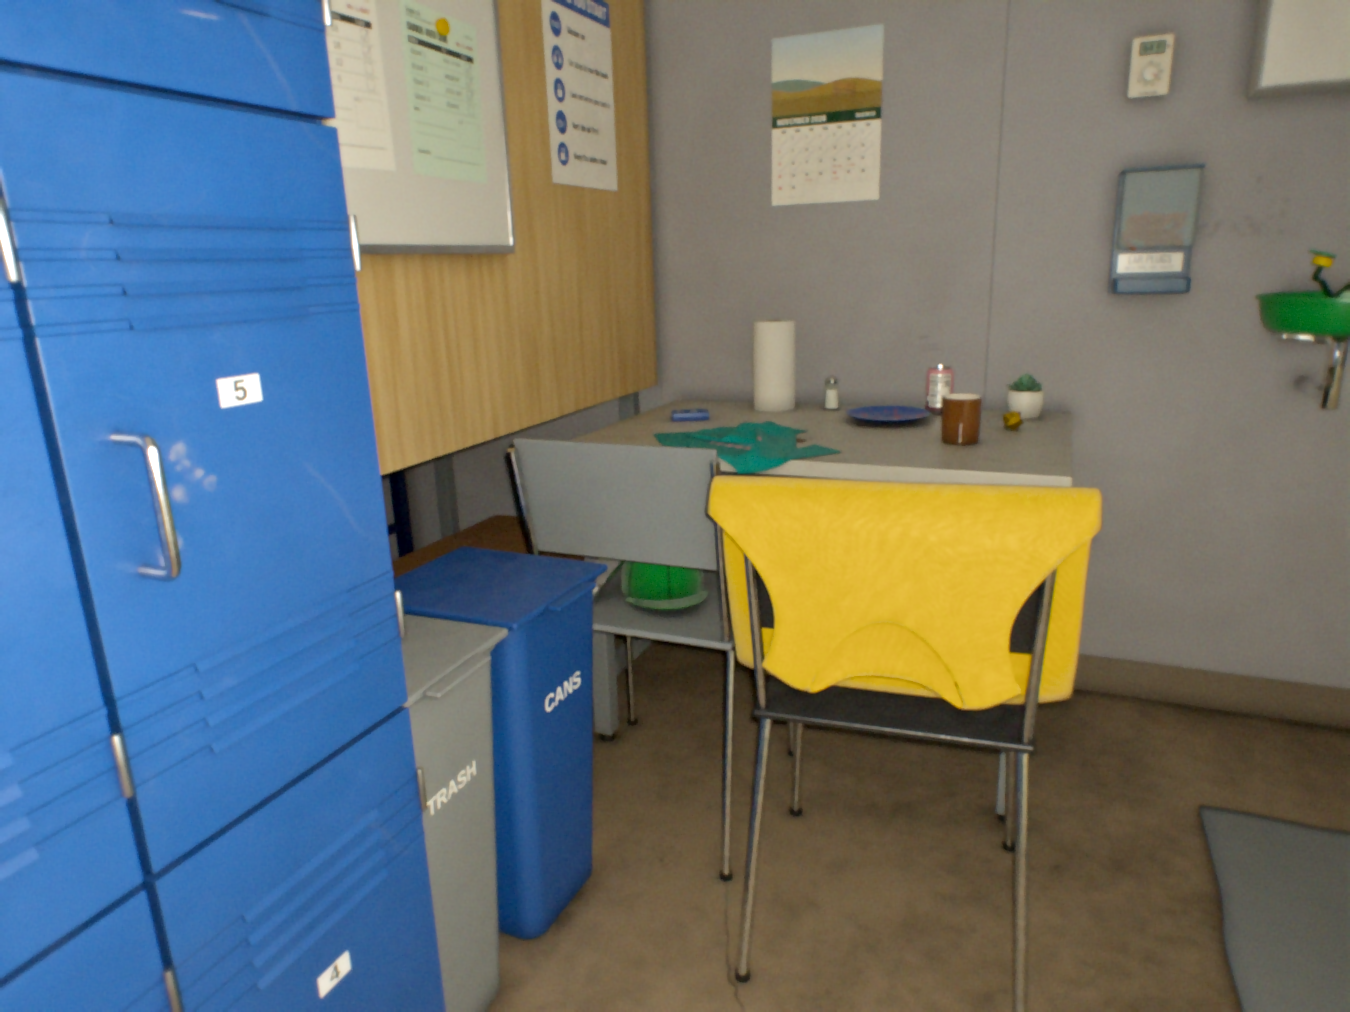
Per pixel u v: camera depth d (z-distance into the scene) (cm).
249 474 73.1
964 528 110.3
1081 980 140.2
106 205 60.6
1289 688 212.5
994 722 130.5
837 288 231.4
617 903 160.4
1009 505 109.6
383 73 144.4
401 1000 96.9
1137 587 220.8
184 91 65.4
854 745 209.8
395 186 149.1
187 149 65.8
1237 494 206.9
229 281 69.9
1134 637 224.1
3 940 58.1
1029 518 108.2
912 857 170.1
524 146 186.4
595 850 175.2
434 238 159.2
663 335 254.5
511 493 290.3
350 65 137.8
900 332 227.9
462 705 121.9
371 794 89.8
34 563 58.1
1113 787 190.1
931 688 116.9
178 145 65.1
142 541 64.9
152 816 67.4
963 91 208.2
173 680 68.1
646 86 236.4
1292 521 203.8
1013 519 108.8
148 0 62.2
